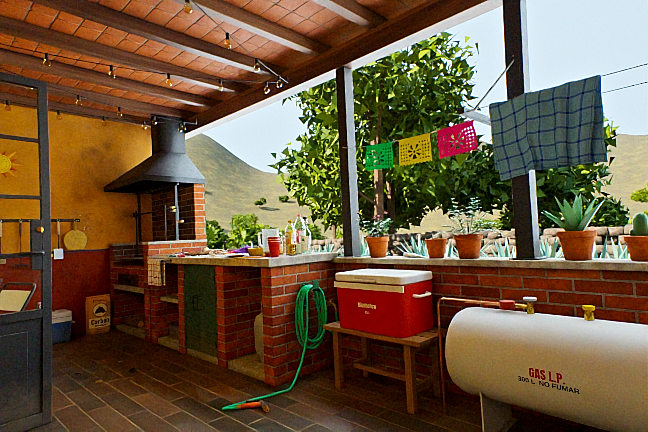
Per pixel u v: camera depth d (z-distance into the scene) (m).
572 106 1.630
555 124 1.659
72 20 3.064
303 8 2.998
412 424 2.252
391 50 3.109
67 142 5.007
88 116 4.995
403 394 2.661
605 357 1.653
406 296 2.437
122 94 4.578
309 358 3.128
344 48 3.322
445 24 2.764
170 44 3.253
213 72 4.063
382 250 3.094
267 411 2.473
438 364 2.596
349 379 2.969
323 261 3.298
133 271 4.680
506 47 2.444
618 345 1.655
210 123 4.835
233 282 3.428
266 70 3.855
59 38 3.215
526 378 1.823
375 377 2.988
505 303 2.070
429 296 2.618
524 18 2.428
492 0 2.511
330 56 3.434
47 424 2.508
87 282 5.065
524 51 2.402
